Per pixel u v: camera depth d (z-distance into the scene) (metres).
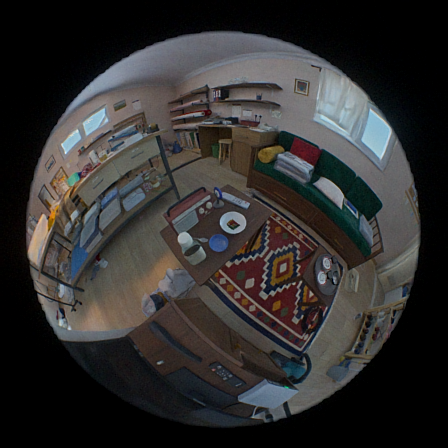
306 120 0.725
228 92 0.973
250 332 0.637
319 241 1.035
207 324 0.406
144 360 0.128
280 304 0.744
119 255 0.973
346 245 0.739
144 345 0.213
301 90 0.385
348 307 0.534
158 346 0.226
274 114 0.962
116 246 1.034
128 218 0.959
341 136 0.504
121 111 0.852
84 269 0.601
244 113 1.233
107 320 0.519
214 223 0.546
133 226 1.193
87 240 0.633
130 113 1.087
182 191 1.490
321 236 0.997
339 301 0.621
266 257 0.979
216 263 0.444
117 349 0.088
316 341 0.453
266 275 0.887
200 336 0.273
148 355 0.187
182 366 0.186
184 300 0.442
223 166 1.848
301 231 1.109
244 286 0.848
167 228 0.536
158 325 0.267
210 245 0.462
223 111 1.407
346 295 0.628
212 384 0.137
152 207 1.352
